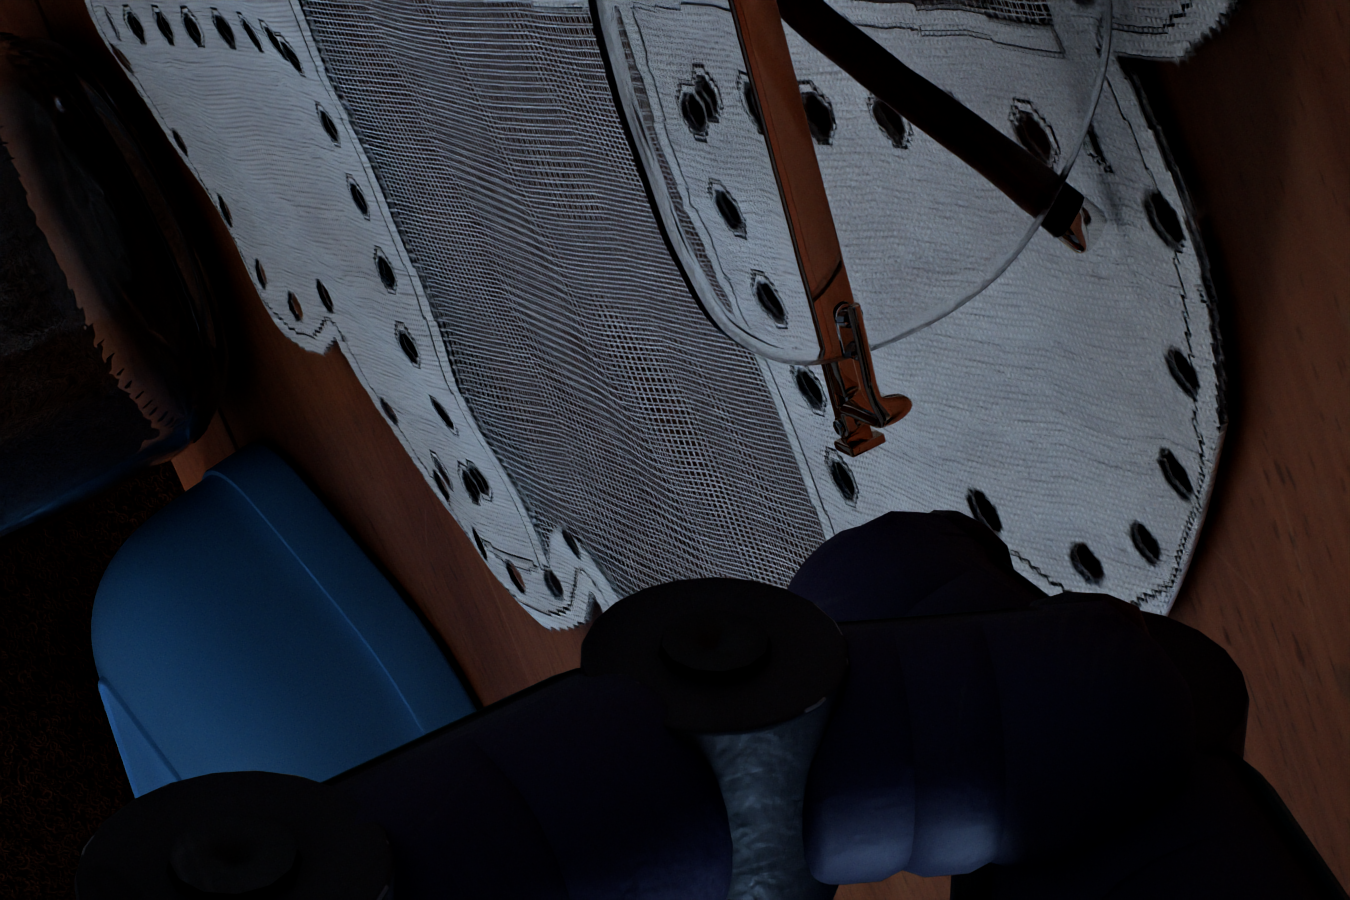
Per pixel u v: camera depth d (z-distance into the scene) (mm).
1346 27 279
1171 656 153
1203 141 307
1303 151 293
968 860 142
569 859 134
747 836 140
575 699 138
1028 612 145
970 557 161
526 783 134
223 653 614
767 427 422
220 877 128
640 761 136
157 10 557
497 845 132
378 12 481
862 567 160
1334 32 281
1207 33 292
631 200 422
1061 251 334
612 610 144
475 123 456
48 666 1023
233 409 661
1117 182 319
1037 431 356
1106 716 141
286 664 609
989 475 368
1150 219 319
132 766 660
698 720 137
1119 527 351
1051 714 140
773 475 426
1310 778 347
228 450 677
